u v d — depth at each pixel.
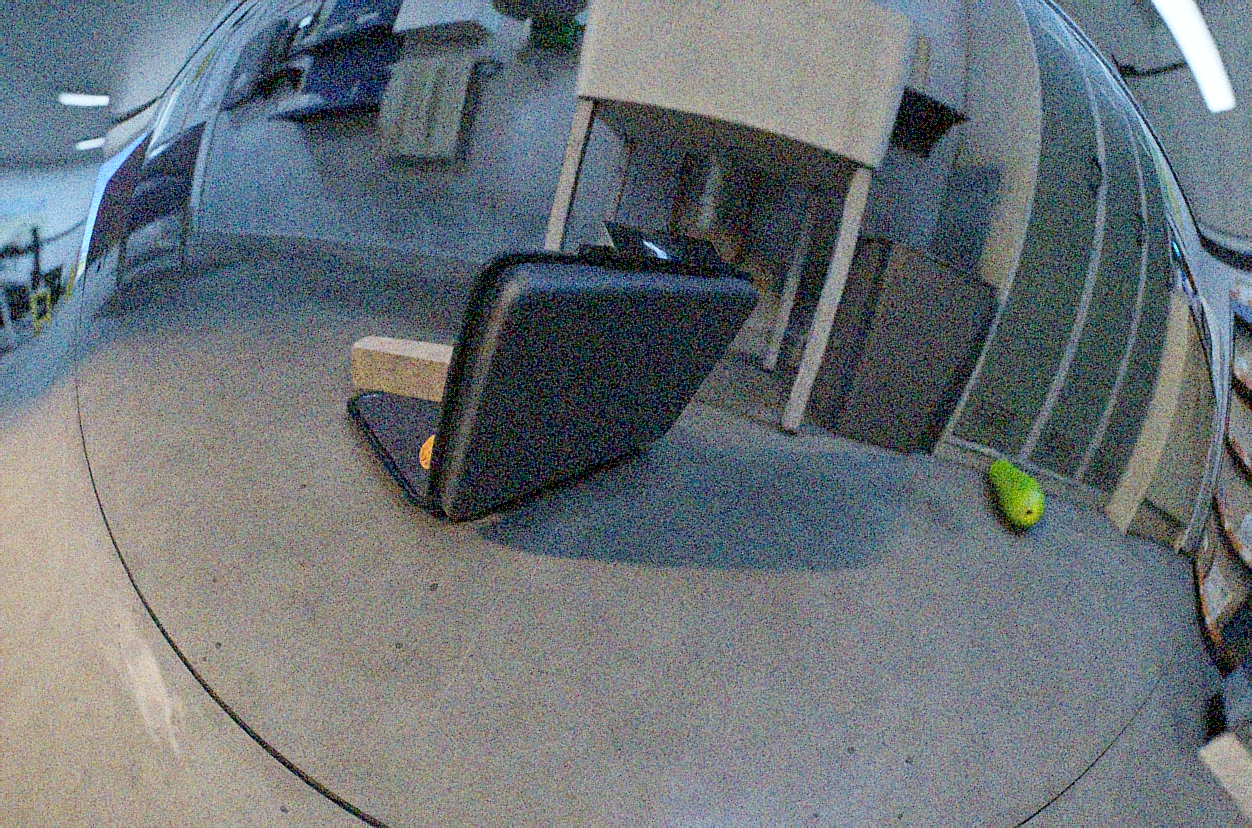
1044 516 0.785
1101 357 0.743
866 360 0.845
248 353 0.651
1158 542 0.795
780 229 1.232
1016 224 0.711
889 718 0.315
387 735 0.226
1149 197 0.444
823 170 0.793
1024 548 0.635
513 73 1.131
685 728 0.295
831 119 0.602
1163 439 0.644
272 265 1.287
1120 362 0.726
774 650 0.383
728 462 0.709
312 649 0.261
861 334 0.845
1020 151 0.661
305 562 0.333
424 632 0.318
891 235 1.171
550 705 0.292
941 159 1.033
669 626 0.391
